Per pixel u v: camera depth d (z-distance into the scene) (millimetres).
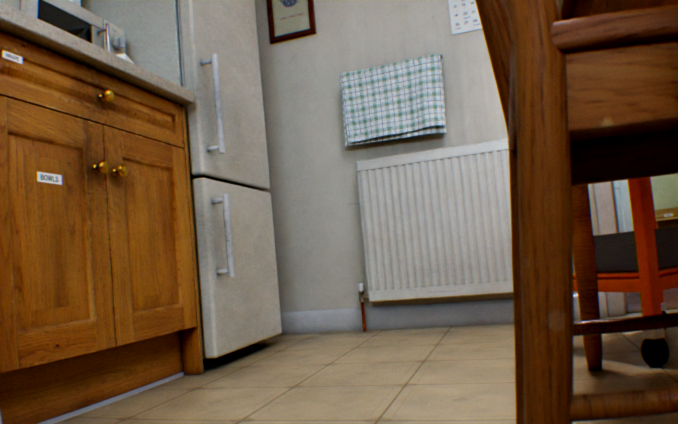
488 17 741
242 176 2139
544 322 361
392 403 1213
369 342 2139
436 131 2406
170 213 1722
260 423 1150
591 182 701
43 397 1254
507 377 1355
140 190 1588
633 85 355
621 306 2194
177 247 1734
